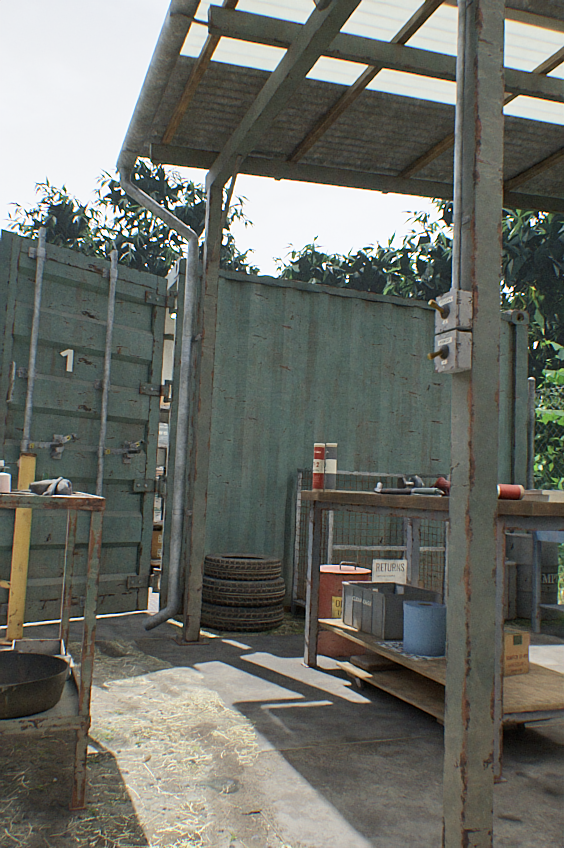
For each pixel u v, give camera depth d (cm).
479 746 155.1
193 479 397.6
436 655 285.7
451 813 156.3
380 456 539.1
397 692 278.2
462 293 162.1
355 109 382.6
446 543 479.8
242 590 427.3
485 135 167.8
